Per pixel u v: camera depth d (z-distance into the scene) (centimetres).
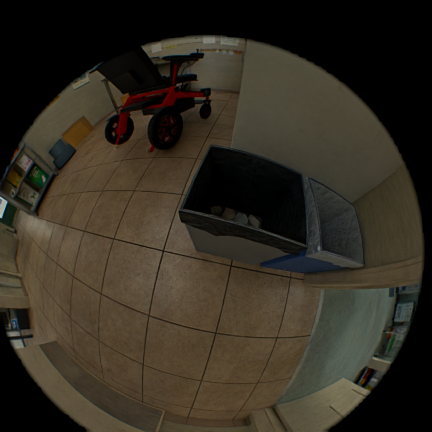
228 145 69.4
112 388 33.8
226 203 49.0
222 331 47.2
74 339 41.4
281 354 43.5
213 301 49.9
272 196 36.3
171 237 55.4
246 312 48.8
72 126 56.9
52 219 60.2
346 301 47.3
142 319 47.8
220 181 37.3
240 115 17.3
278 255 29.6
